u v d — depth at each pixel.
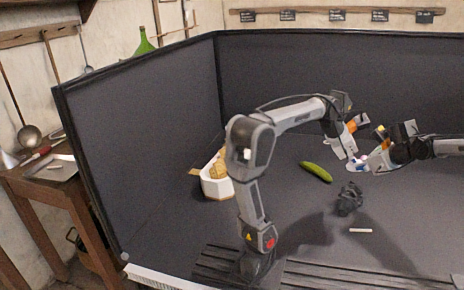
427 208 0.925
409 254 0.763
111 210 0.824
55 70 1.457
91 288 1.522
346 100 0.761
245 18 3.852
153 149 1.022
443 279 0.634
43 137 1.479
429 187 1.028
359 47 1.241
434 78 1.180
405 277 0.663
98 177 0.765
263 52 1.405
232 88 1.552
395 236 0.834
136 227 0.949
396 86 1.260
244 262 0.681
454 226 0.832
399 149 0.740
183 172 1.258
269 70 1.438
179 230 0.955
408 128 0.707
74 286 1.536
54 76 1.522
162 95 1.048
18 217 1.355
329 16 3.490
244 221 0.649
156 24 2.429
